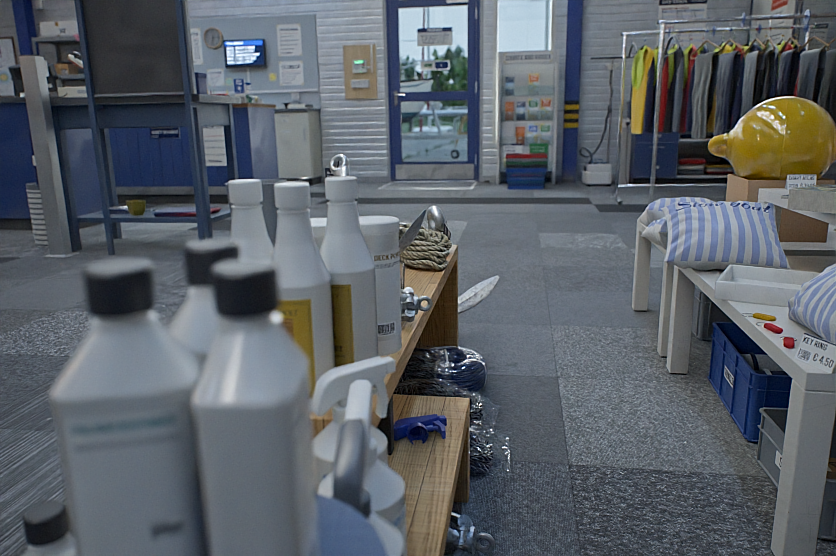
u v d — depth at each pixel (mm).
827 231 1985
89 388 329
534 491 1325
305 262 792
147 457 343
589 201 5841
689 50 5463
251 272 326
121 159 6237
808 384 1005
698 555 1123
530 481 1362
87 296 334
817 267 1676
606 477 1371
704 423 1602
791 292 1326
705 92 3933
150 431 341
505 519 1235
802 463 1036
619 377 1895
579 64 7260
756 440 1493
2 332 2426
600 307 2593
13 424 1671
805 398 1011
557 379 1889
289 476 334
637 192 6453
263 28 7860
